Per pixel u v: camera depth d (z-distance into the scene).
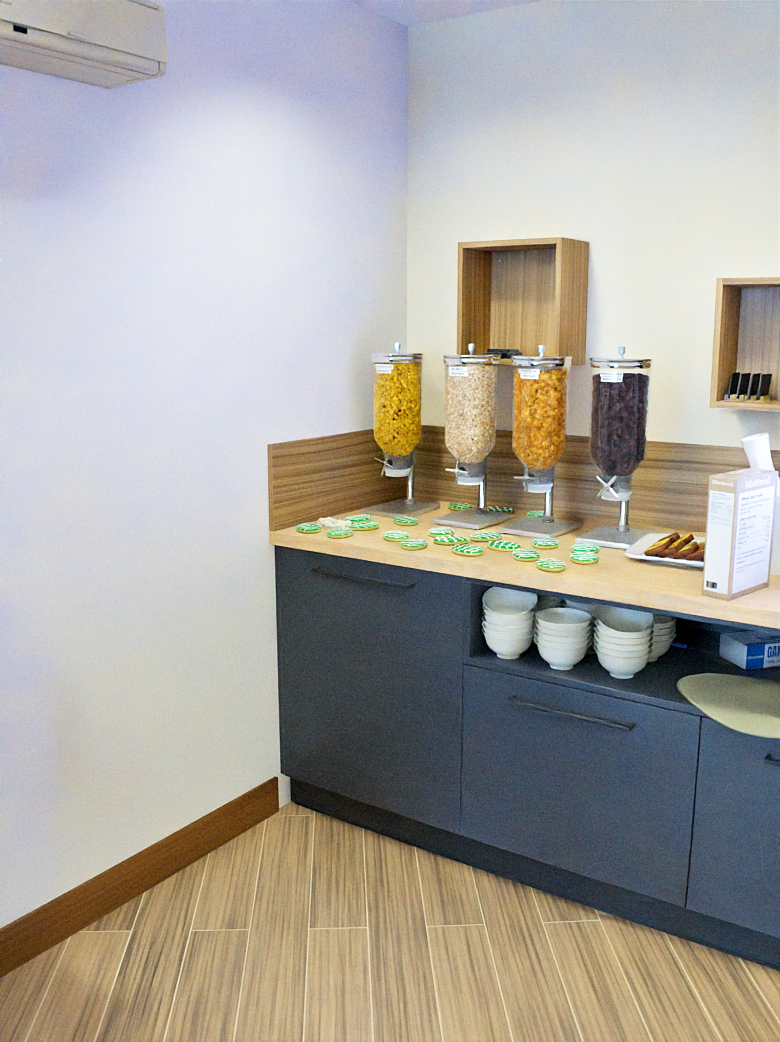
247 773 2.957
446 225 3.246
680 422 2.903
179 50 2.414
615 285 2.948
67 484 2.292
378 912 2.546
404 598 2.690
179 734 2.696
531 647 2.681
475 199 3.169
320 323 3.006
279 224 2.800
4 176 2.058
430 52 3.172
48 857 2.361
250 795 2.962
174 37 2.396
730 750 2.224
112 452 2.394
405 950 2.387
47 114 2.126
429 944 2.412
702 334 2.822
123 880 2.561
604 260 2.954
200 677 2.741
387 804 2.848
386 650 2.756
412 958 2.355
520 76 3.008
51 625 2.298
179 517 2.606
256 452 2.831
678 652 2.635
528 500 3.217
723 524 2.150
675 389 2.895
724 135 2.692
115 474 2.409
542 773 2.526
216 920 2.506
